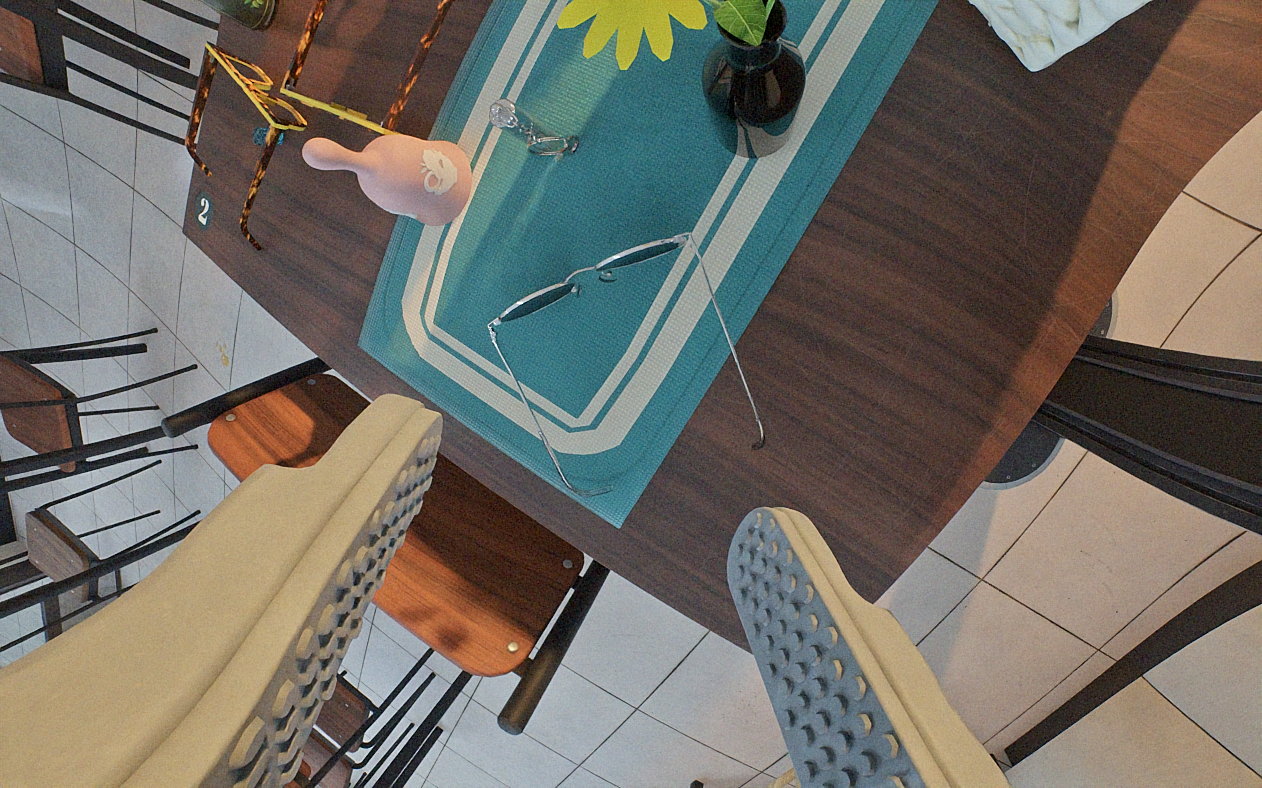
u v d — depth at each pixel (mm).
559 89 261
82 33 743
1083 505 889
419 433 59
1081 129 197
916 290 242
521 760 1568
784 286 259
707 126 247
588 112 260
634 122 255
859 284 249
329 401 440
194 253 1421
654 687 1296
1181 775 723
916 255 237
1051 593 949
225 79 326
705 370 279
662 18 79
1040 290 223
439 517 393
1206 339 746
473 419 327
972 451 252
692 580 316
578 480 317
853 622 58
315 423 408
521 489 333
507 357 309
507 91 268
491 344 310
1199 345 751
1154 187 192
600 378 296
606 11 83
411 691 1632
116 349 1534
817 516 284
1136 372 434
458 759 1691
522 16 254
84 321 1778
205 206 364
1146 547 864
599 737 1415
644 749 1380
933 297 240
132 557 1437
